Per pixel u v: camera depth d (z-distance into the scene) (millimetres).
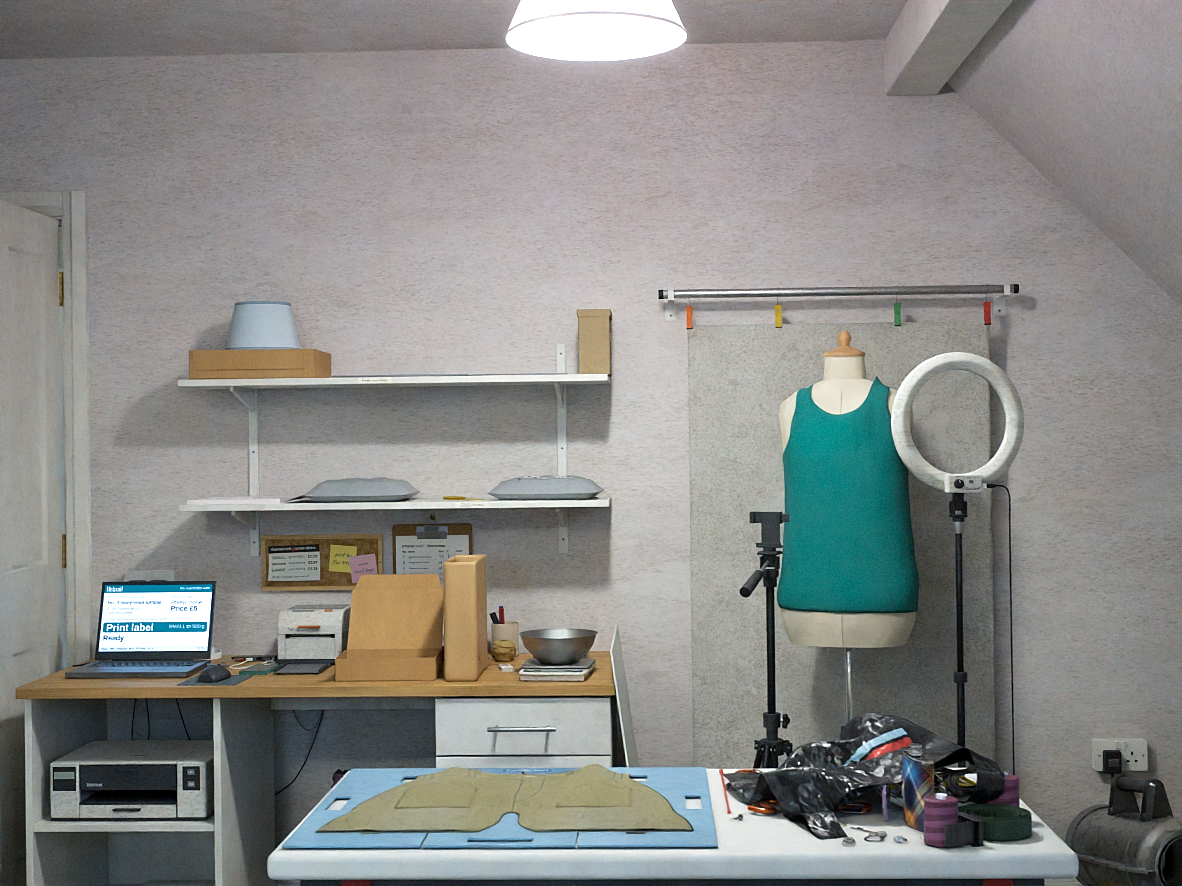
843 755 2685
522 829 2478
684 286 4544
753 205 4538
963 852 2338
